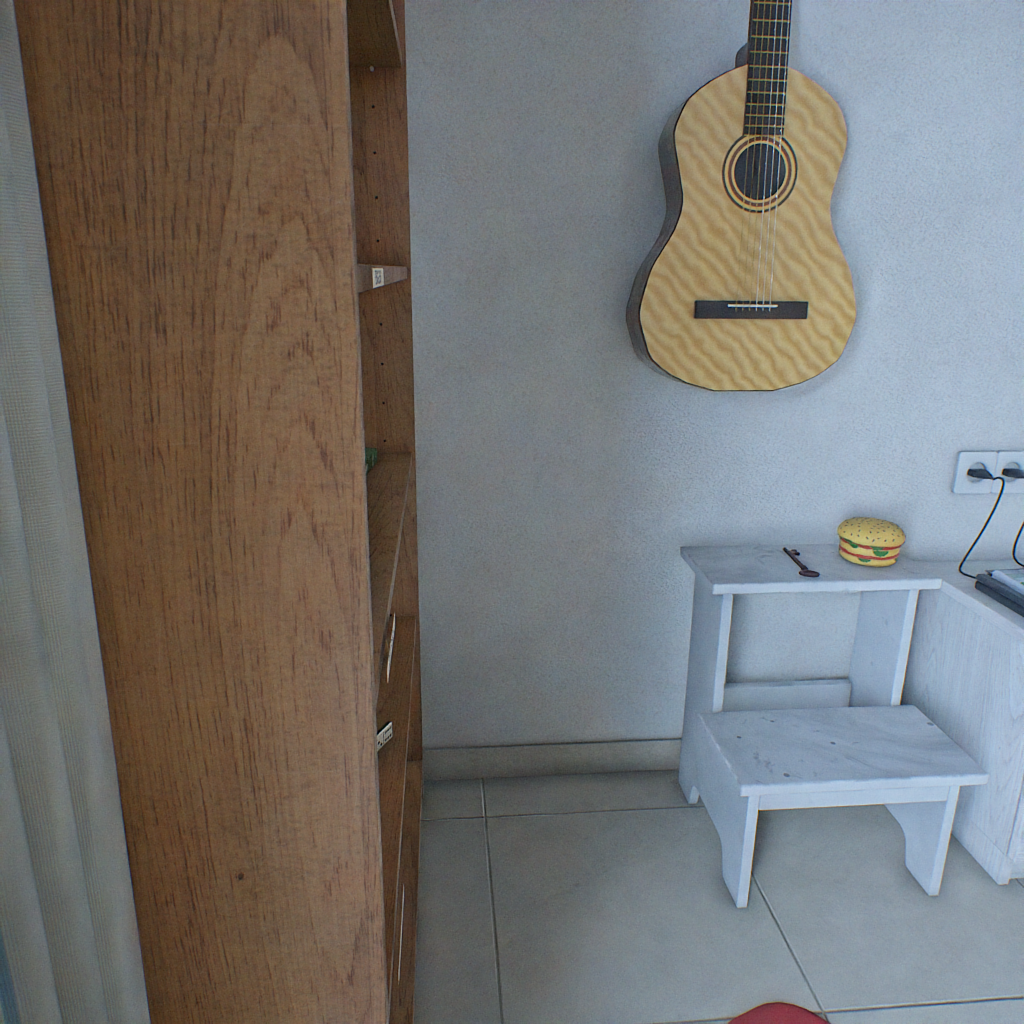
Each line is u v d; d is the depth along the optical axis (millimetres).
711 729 1352
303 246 427
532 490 1469
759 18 1171
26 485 346
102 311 427
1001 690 1343
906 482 1534
